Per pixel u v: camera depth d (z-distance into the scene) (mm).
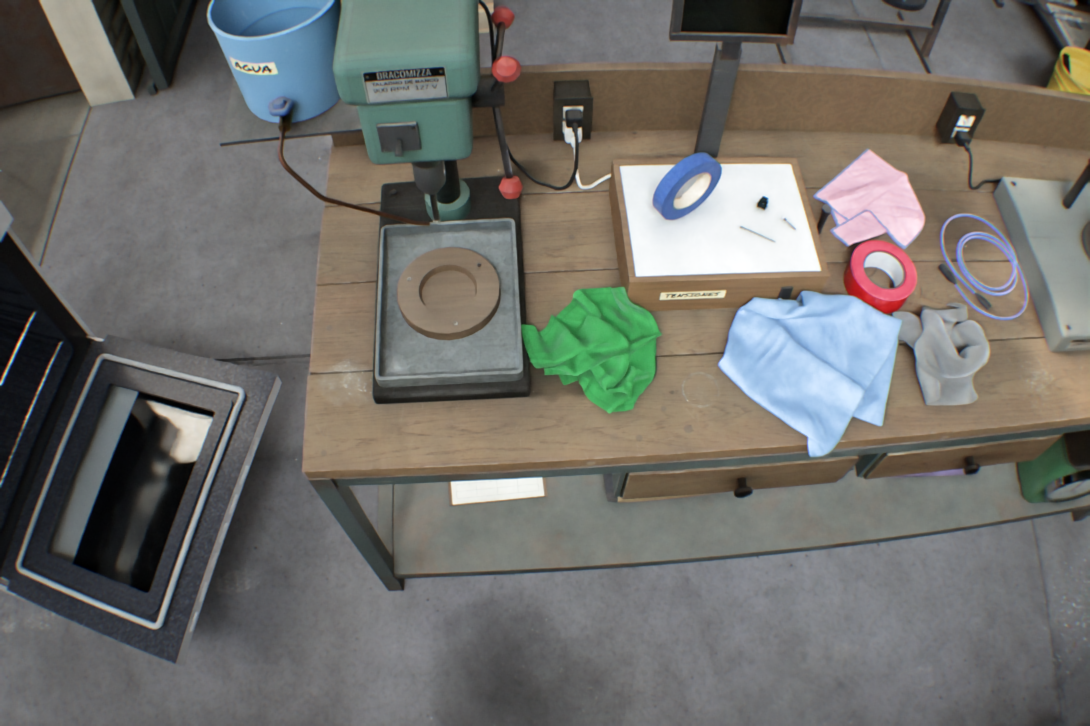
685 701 1953
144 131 2842
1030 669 1925
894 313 1421
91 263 2575
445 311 1408
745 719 1925
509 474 1376
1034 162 1629
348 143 1631
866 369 1390
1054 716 1853
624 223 1423
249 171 2727
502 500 2021
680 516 1998
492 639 2035
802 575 2090
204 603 2072
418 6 906
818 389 1369
